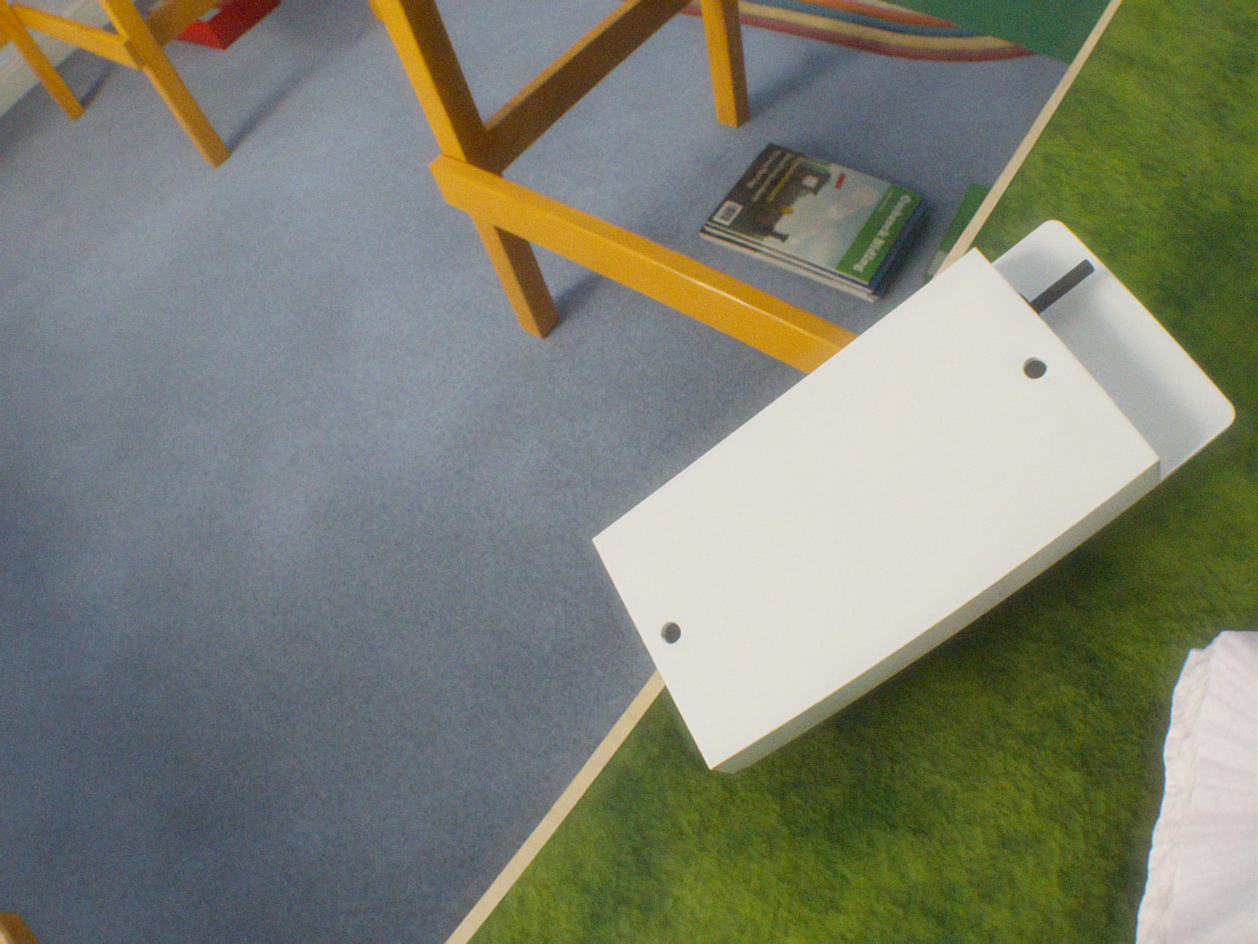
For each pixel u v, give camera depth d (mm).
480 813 1003
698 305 904
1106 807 164
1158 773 165
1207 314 217
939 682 184
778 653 162
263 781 1059
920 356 165
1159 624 180
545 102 1094
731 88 1424
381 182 1589
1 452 1438
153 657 1174
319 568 1203
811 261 1281
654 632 175
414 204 1540
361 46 1858
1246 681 138
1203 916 120
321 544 1222
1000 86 1470
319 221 1567
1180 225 233
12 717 1158
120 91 2016
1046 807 166
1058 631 184
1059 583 189
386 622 1147
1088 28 401
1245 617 176
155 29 1453
